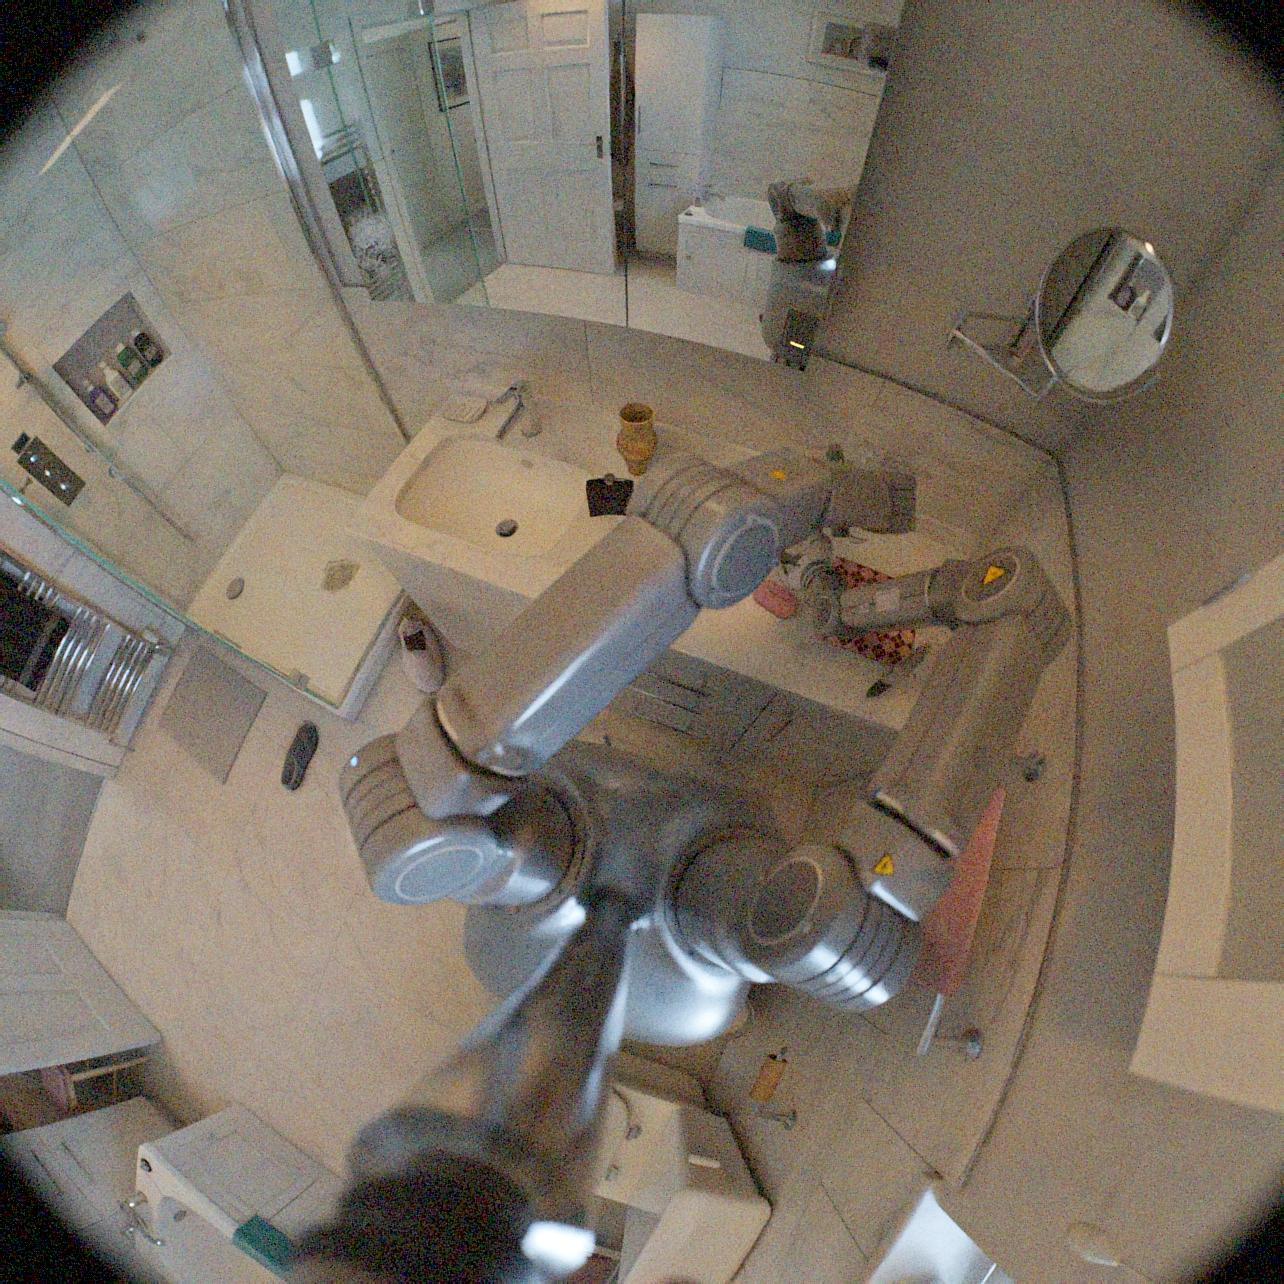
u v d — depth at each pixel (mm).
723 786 557
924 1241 271
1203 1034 121
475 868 358
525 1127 65
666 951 449
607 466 1083
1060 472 699
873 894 304
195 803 1481
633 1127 858
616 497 972
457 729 314
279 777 1566
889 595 565
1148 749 385
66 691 1119
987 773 330
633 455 981
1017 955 447
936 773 322
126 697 1506
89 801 1396
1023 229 433
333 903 1402
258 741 1614
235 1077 1040
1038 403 478
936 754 333
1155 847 327
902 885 303
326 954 1323
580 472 1137
